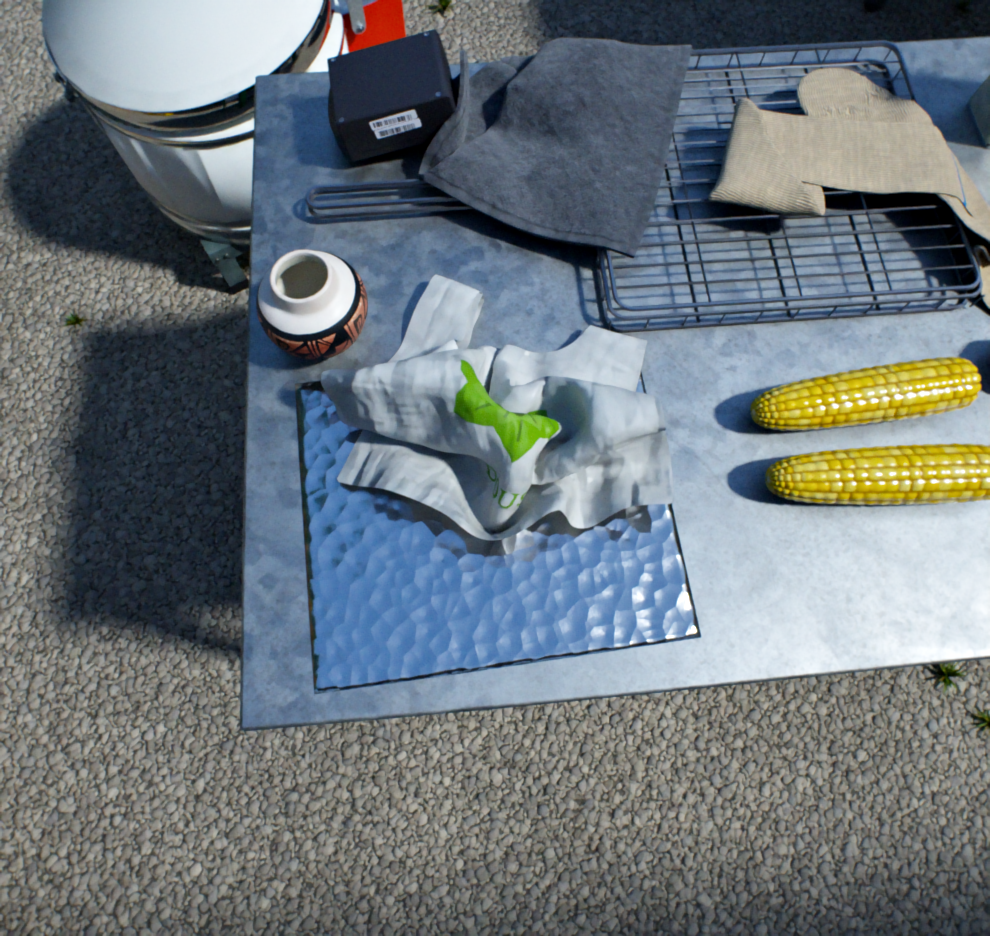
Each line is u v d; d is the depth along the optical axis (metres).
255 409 0.597
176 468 1.350
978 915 1.136
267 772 1.184
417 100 0.612
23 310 1.452
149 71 1.048
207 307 1.462
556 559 0.561
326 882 1.133
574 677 0.533
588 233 0.621
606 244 0.615
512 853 1.152
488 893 1.133
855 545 0.569
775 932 1.123
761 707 1.232
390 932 1.113
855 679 1.250
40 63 1.662
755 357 0.622
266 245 0.649
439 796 1.178
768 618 0.550
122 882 1.127
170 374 1.412
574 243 0.625
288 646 0.536
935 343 0.630
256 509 0.569
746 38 1.730
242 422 1.383
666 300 0.638
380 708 0.523
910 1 1.780
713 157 0.691
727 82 0.722
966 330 0.635
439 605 0.548
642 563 0.561
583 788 1.186
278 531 0.564
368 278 0.639
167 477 1.344
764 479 0.586
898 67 0.733
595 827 1.167
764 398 0.572
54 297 1.463
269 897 1.125
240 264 1.496
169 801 1.166
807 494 0.547
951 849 1.166
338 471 0.581
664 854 1.156
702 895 1.138
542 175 0.643
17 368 1.410
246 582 0.551
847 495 0.546
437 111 0.624
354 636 0.539
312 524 0.566
